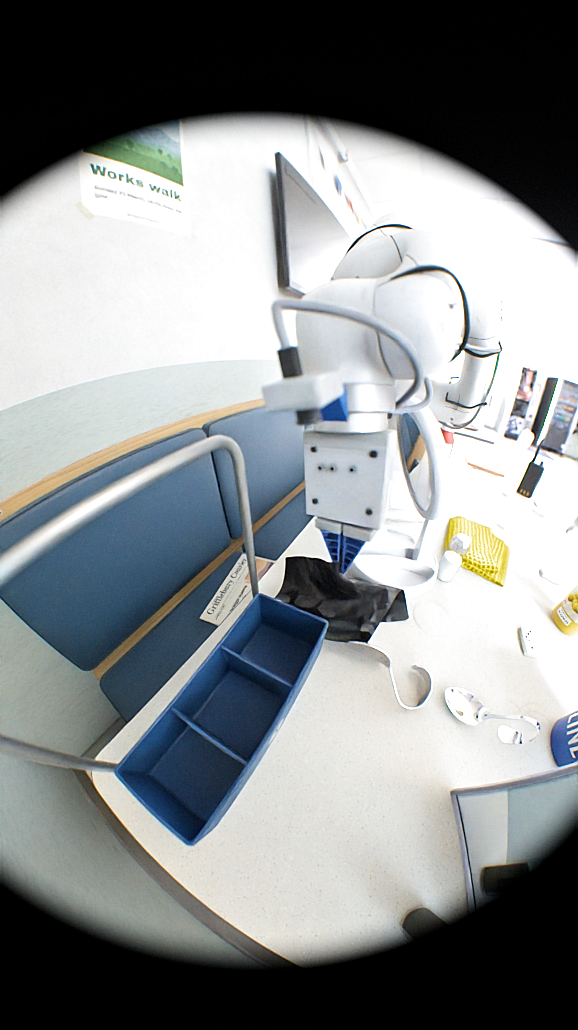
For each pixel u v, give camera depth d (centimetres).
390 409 15.2
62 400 34.7
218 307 53.0
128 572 55.1
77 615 45.4
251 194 36.7
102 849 30.7
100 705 63.4
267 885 9.4
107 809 47.8
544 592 27.8
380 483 17.9
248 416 75.8
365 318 9.0
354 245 13.9
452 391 31.0
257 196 38.3
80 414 38.8
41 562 37.0
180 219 30.4
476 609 28.8
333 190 58.1
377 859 10.0
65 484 39.8
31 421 31.4
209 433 65.0
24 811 24.5
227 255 45.4
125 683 50.7
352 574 36.3
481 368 21.9
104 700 64.5
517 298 159.0
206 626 64.2
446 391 31.8
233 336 62.2
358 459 18.2
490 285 13.1
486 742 15.4
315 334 13.4
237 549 96.4
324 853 11.3
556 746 11.0
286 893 8.7
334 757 18.4
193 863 10.9
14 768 33.4
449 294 7.8
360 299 10.2
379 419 15.9
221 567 82.3
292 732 21.0
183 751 19.4
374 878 8.7
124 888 22.2
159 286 37.9
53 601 40.2
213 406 67.8
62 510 38.7
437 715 19.4
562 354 246.7
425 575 34.7
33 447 33.5
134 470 49.7
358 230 93.7
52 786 39.6
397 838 11.1
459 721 18.2
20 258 15.6
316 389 10.4
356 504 20.3
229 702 23.7
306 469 21.9
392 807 13.5
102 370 38.5
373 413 15.5
